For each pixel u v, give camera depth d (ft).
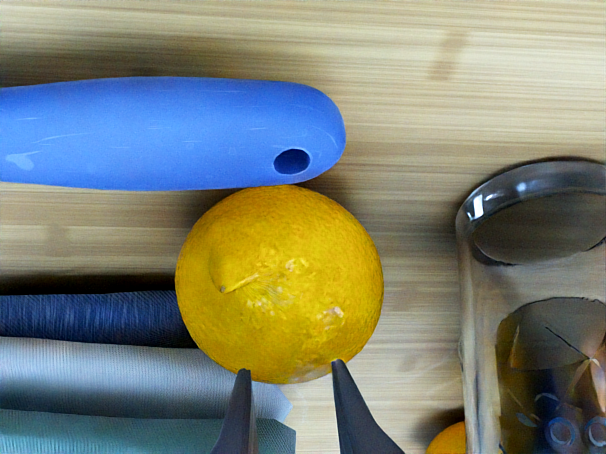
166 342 1.144
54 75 0.851
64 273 1.142
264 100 0.765
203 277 0.899
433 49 0.860
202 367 1.086
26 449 1.015
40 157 0.758
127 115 0.747
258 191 0.935
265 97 0.766
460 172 1.027
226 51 0.842
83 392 1.067
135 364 1.066
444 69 0.884
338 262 0.900
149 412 1.094
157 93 0.755
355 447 0.714
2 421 1.007
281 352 0.901
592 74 0.906
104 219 1.051
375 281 0.950
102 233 1.075
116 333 1.112
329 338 0.907
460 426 1.600
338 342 0.920
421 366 1.455
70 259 1.116
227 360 0.925
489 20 0.834
